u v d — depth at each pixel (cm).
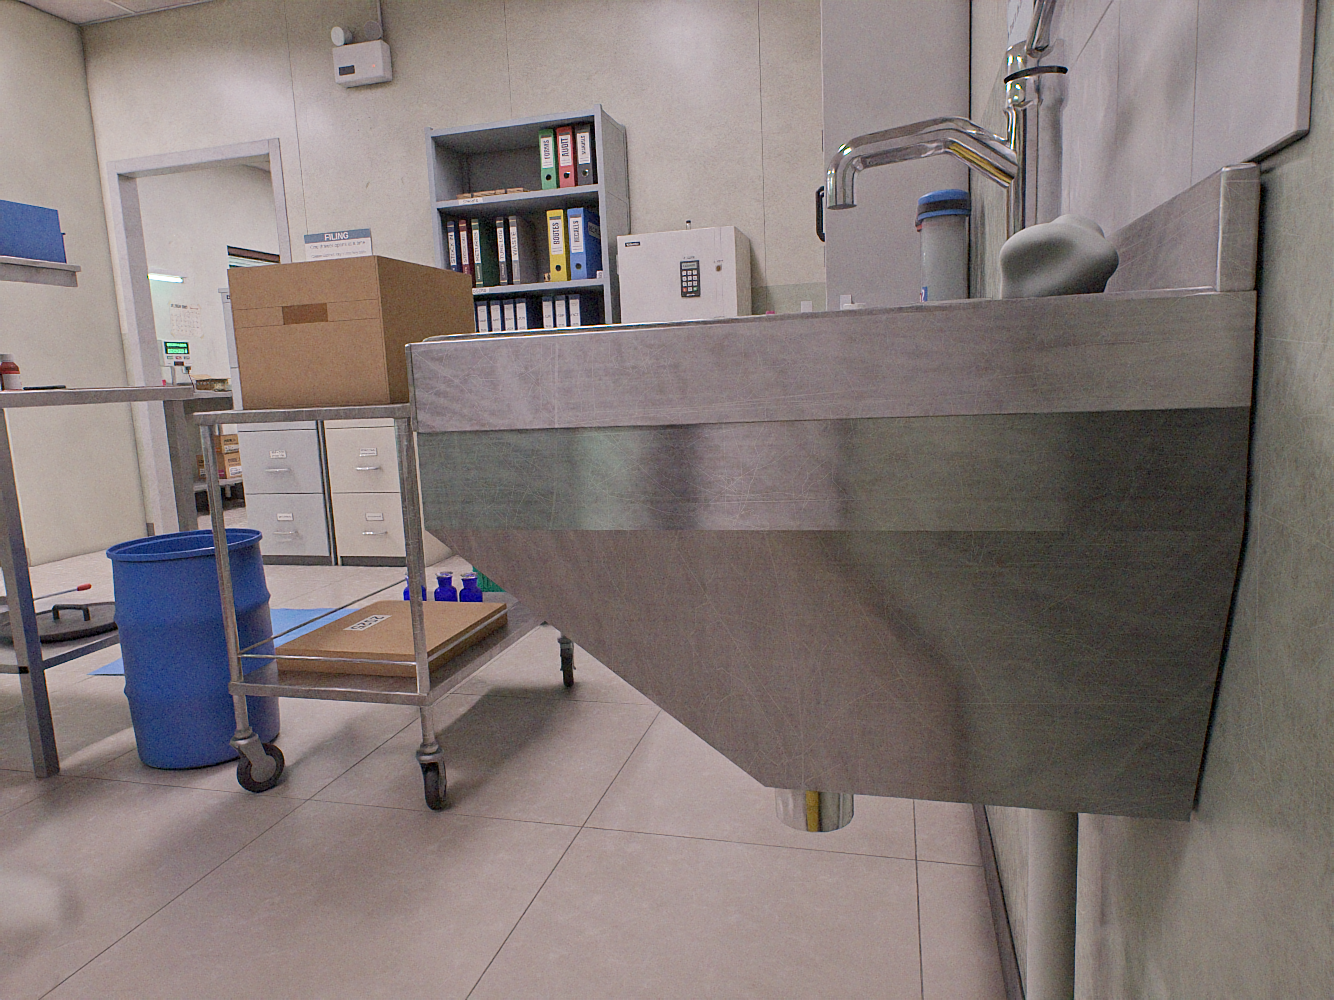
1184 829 43.8
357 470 398.4
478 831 161.1
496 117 421.6
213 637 190.7
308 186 453.8
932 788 45.0
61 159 464.2
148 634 186.9
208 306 679.1
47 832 168.3
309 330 165.1
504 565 45.2
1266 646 34.0
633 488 42.0
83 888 148.3
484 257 405.0
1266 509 33.9
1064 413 36.5
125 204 488.3
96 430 483.5
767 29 383.1
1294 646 31.6
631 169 408.2
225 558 172.1
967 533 38.3
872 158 57.3
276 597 353.9
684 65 394.7
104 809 176.7
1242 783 36.4
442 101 427.5
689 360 40.1
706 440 40.7
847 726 44.5
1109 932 59.5
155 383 507.3
